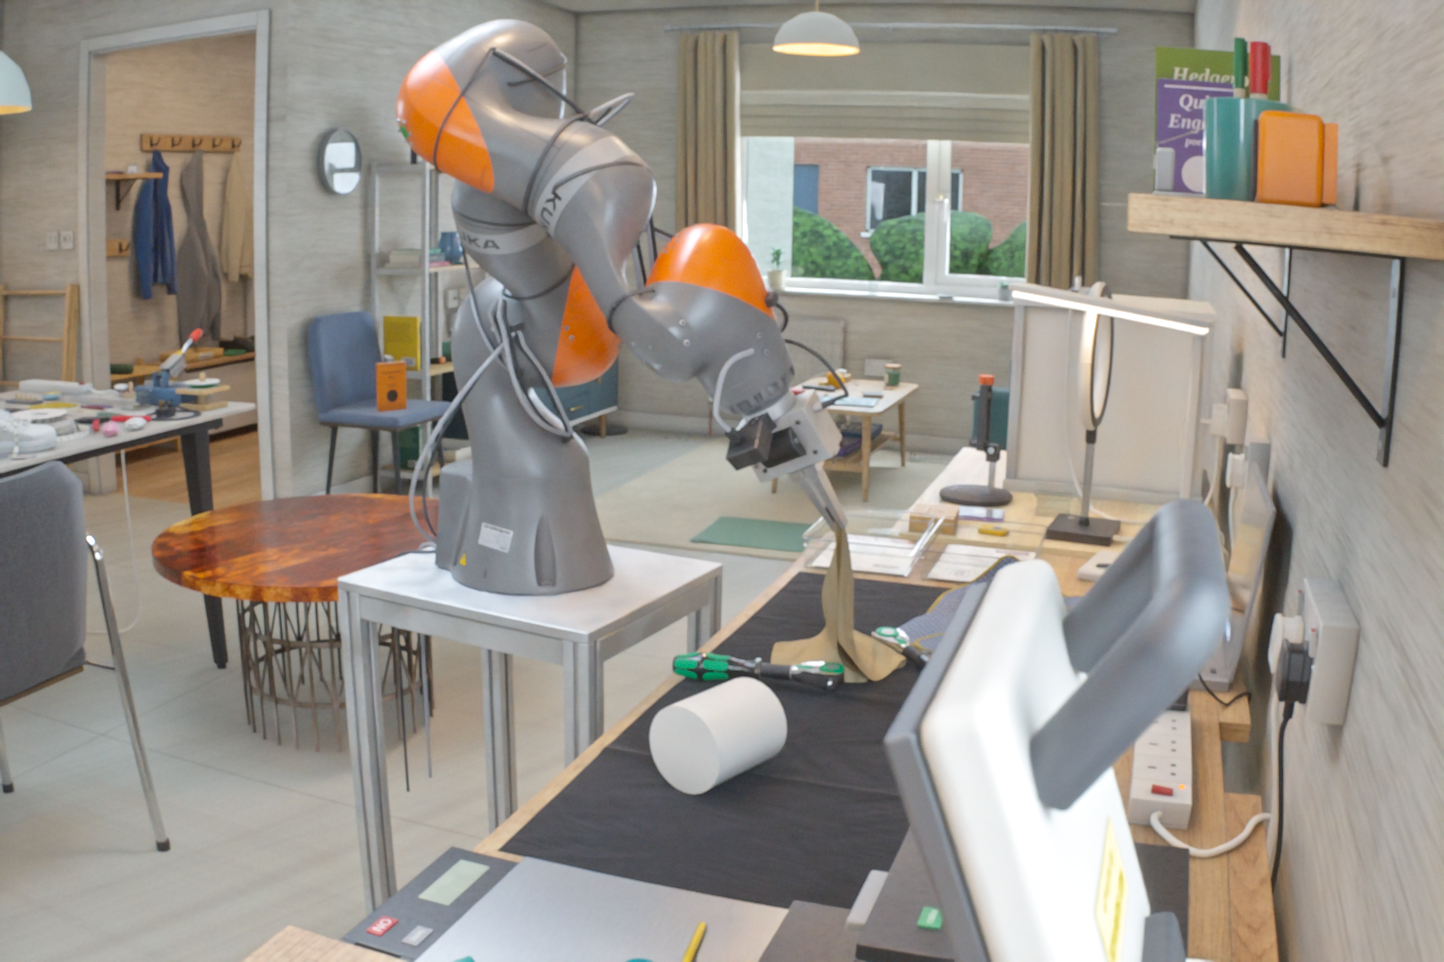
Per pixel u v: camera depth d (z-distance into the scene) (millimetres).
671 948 894
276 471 5163
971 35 6426
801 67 6728
